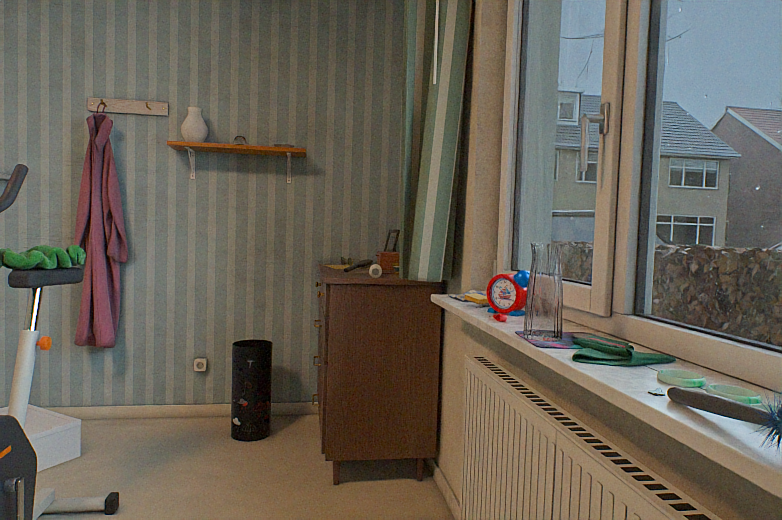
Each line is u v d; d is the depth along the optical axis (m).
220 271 2.992
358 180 3.088
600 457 0.891
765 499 0.688
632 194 1.160
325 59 3.022
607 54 1.220
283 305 3.057
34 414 2.501
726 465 0.575
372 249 3.123
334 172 3.064
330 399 2.191
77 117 2.832
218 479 2.269
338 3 3.017
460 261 2.060
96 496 2.095
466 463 1.574
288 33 2.982
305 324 3.083
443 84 1.931
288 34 2.982
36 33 2.779
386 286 2.203
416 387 2.247
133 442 2.625
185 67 2.905
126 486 2.182
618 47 1.183
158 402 2.975
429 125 1.939
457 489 2.026
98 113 2.752
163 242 2.935
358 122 3.071
